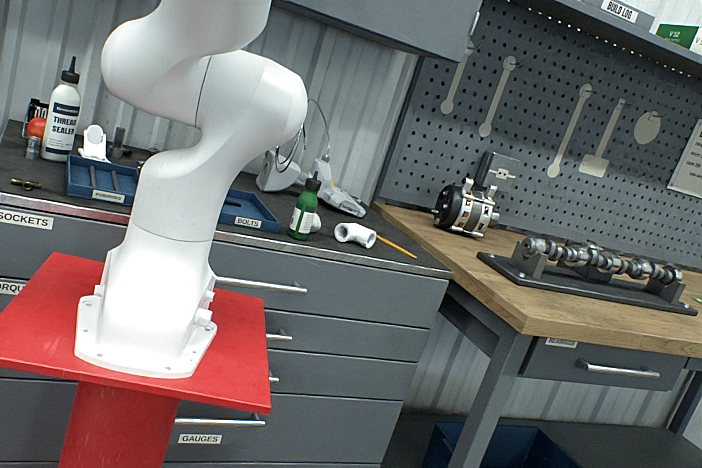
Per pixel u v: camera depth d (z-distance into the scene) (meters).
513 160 1.930
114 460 0.887
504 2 1.790
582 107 2.019
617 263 1.611
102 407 0.866
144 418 0.881
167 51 0.719
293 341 1.308
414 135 1.834
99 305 0.873
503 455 2.020
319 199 1.671
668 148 2.217
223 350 0.885
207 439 1.314
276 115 0.791
